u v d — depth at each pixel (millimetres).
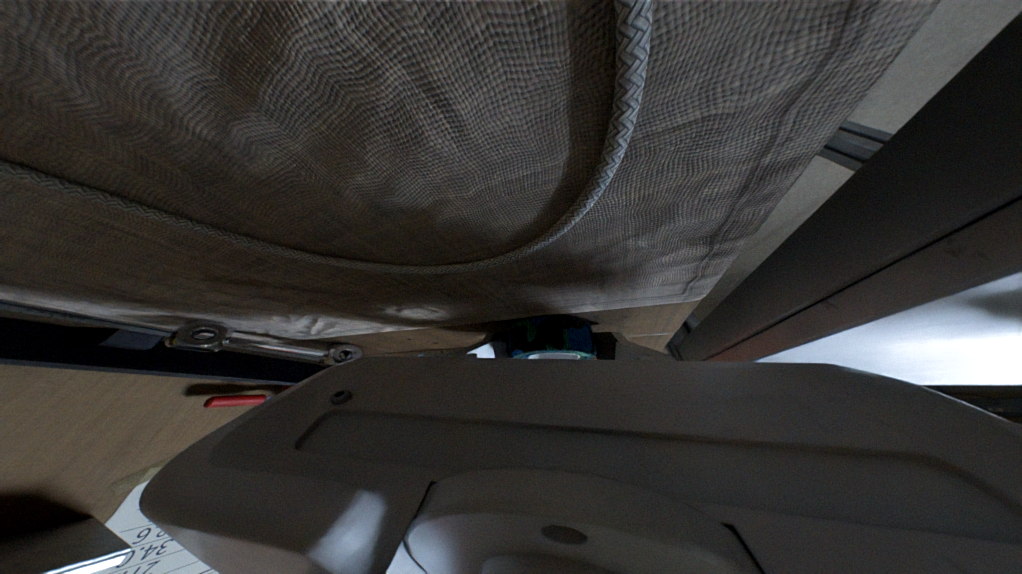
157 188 55
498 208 56
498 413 65
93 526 210
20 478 202
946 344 98
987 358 118
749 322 139
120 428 248
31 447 208
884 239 70
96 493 229
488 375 85
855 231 77
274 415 69
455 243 70
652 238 65
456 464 53
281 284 99
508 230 64
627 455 51
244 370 244
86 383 237
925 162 59
